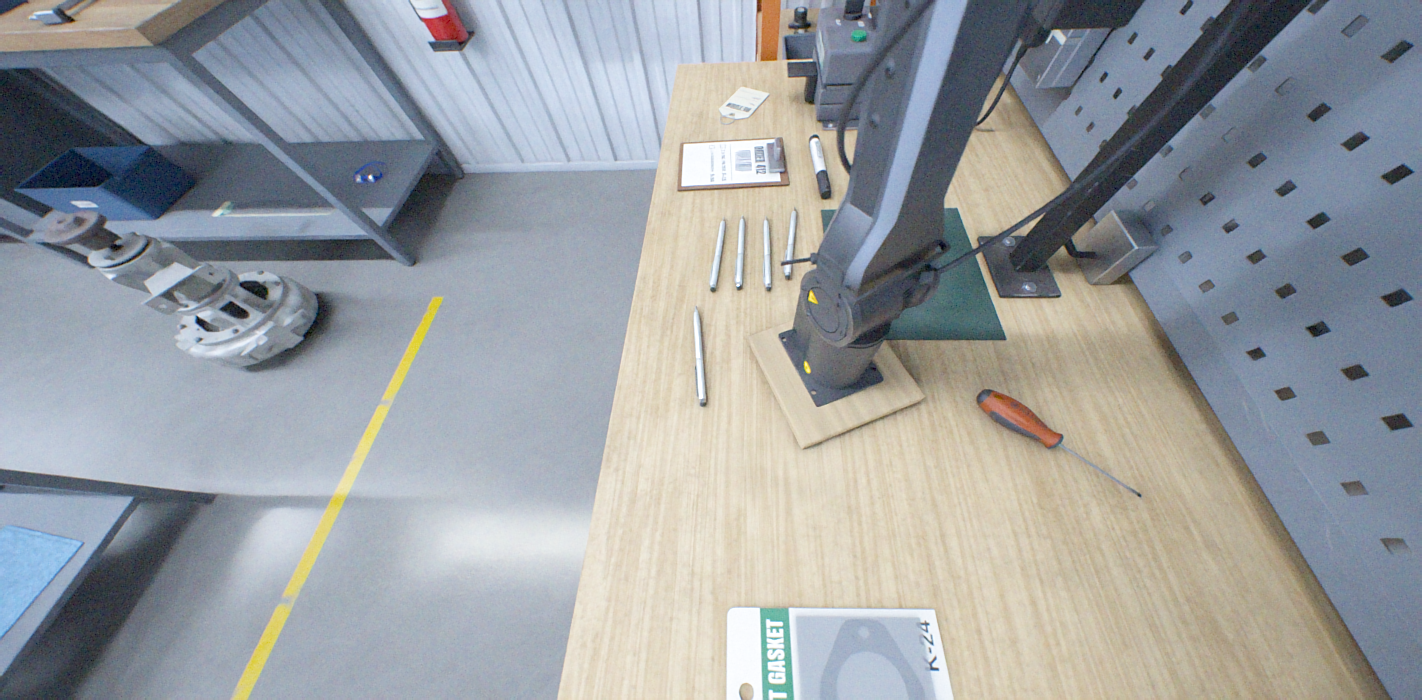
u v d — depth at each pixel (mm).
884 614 295
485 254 1769
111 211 1631
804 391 375
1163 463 342
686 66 721
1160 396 372
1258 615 287
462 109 1790
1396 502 246
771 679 279
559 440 1320
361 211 1508
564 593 1098
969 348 406
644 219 1836
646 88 1667
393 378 1467
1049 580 303
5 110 1669
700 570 317
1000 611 295
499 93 1716
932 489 340
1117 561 307
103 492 1051
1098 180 339
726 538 328
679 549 325
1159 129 296
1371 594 255
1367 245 258
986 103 621
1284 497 297
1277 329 302
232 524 1231
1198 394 371
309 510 1242
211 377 1506
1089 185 347
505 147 1952
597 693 281
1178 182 372
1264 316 309
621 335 1519
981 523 325
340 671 1032
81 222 1101
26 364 1576
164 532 1228
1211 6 347
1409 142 242
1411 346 241
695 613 303
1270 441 305
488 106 1756
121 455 1363
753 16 1449
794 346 395
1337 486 270
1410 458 241
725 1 1413
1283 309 298
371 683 1017
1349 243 266
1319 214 310
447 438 1341
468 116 1818
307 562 1166
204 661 1056
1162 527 317
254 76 1685
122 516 1084
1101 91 454
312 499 1258
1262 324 310
